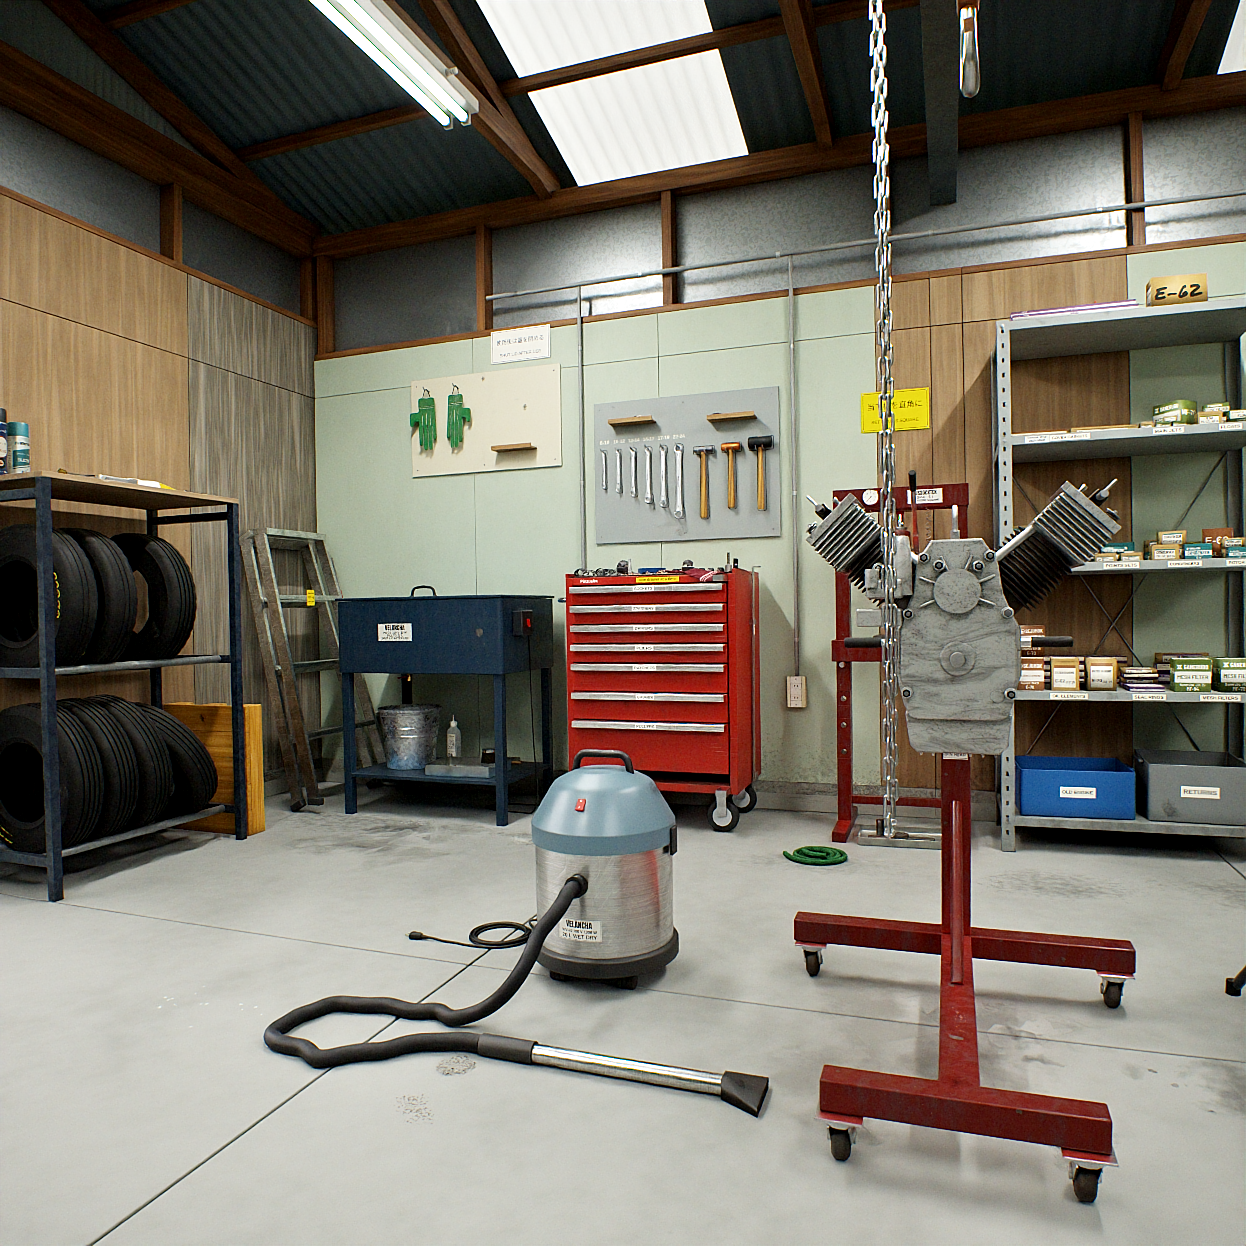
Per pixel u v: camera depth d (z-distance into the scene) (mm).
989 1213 1211
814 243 3715
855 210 3654
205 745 3477
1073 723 3344
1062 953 1839
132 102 3563
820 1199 1254
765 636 3739
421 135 3898
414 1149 1390
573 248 4086
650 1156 1365
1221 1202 1210
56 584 2674
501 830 3463
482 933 2348
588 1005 1906
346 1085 1586
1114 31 3125
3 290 2972
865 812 3614
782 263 3762
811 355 3647
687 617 3344
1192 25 2852
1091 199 3353
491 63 3497
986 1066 1611
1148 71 3267
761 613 3743
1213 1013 1786
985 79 3391
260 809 3473
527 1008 1895
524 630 3580
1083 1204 1221
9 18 3063
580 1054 1621
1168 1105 1460
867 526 1607
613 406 3933
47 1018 1851
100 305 3332
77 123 3227
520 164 3773
